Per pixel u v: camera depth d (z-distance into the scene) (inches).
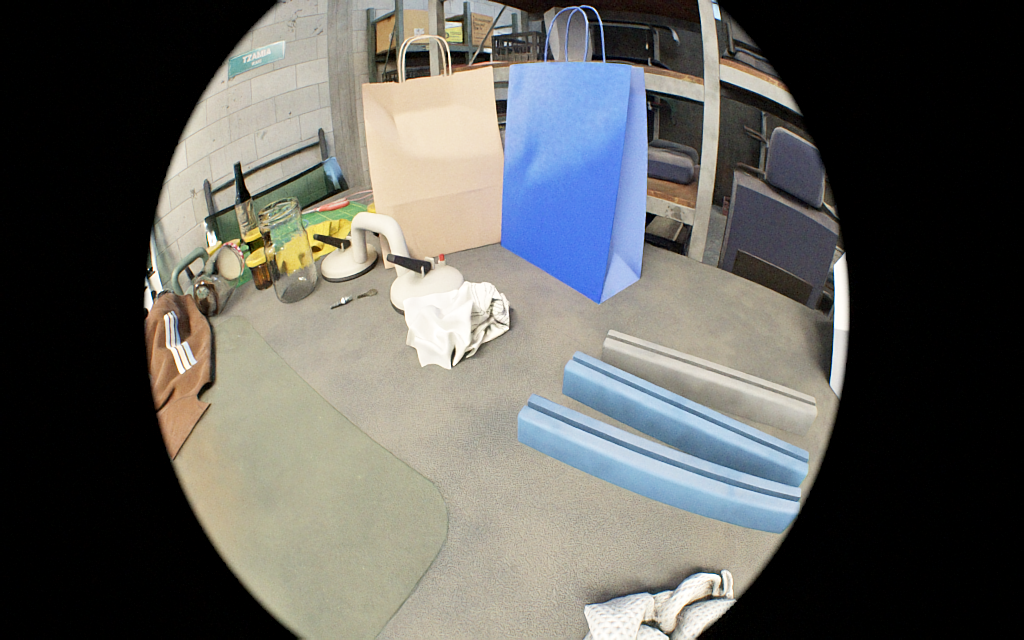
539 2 50.00
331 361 16.05
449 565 8.59
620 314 18.21
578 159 17.59
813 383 12.02
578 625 6.76
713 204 150.40
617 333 14.76
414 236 23.01
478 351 16.40
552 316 18.35
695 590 5.65
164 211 48.92
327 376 15.19
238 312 20.22
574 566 8.36
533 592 7.80
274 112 71.08
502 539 9.29
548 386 14.43
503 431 12.71
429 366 15.69
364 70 90.73
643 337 16.57
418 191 21.60
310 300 20.84
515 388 14.44
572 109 16.90
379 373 15.37
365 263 23.11
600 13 50.90
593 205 17.63
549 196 20.11
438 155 21.09
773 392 10.77
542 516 9.86
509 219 23.82
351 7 74.68
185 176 52.50
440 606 7.47
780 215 29.98
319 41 72.41
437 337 16.35
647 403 11.53
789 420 10.19
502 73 42.04
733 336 16.01
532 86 18.68
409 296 18.78
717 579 5.67
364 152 103.45
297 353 16.55
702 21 22.79
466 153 21.73
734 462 9.63
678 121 142.75
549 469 11.27
